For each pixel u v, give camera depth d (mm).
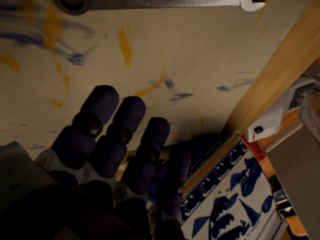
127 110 109
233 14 188
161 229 105
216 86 270
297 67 272
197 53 217
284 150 2751
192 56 220
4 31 162
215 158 286
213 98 291
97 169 101
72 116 263
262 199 296
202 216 250
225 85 271
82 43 182
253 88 291
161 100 272
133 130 111
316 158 2343
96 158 102
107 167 102
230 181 283
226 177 283
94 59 199
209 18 186
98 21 169
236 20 193
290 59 256
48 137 291
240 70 252
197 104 296
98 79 220
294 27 215
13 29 162
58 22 163
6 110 232
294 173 2628
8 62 184
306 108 1535
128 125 108
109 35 181
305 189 2499
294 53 248
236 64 242
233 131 396
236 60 237
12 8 150
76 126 91
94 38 181
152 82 240
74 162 87
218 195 268
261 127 1581
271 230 300
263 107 342
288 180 2722
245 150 314
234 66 245
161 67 224
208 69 241
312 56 259
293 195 2664
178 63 224
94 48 189
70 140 87
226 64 239
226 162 294
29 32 166
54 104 239
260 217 288
